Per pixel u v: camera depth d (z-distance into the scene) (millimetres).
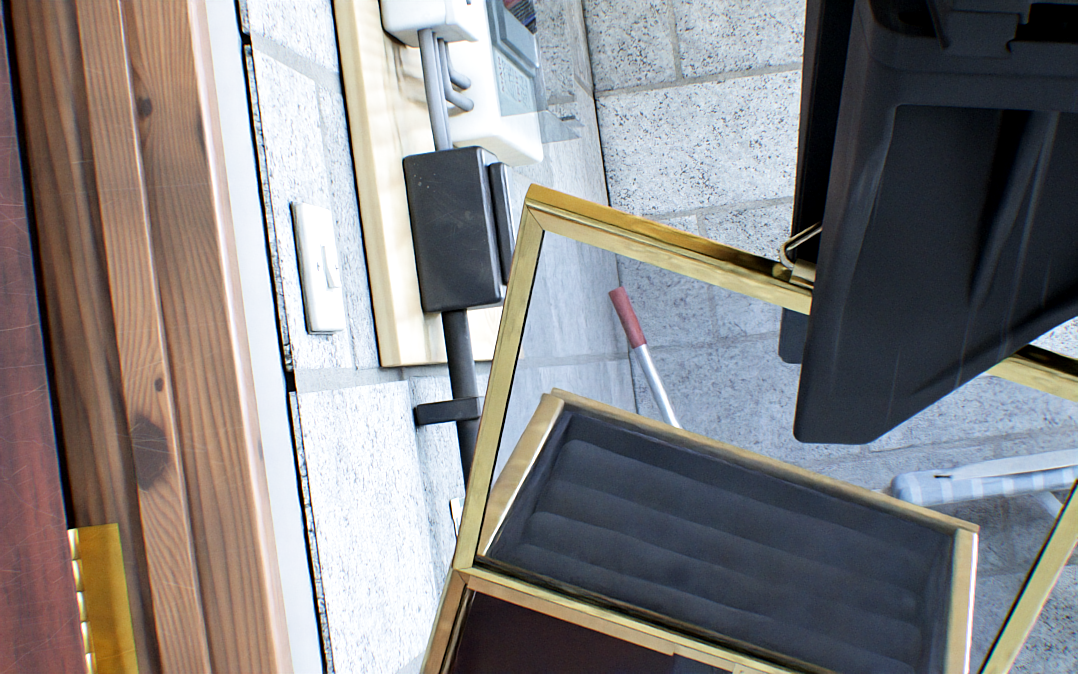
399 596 1839
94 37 1548
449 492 2127
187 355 1552
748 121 4198
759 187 4196
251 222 1595
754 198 4197
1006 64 316
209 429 1550
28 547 1506
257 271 1594
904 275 358
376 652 1724
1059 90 318
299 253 1637
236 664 1548
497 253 1996
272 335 1593
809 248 387
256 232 1594
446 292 1994
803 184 382
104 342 1559
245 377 1568
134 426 1544
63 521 1512
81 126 1561
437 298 1994
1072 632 4128
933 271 358
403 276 1934
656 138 4217
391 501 1861
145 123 1556
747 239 4198
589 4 4231
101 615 1558
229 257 1569
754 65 4197
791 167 4189
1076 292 357
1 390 1507
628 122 4223
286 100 1677
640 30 4220
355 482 1735
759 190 4196
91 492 1560
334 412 1696
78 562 1556
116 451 1558
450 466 2152
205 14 1590
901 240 354
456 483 2172
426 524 2000
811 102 375
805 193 382
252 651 1547
